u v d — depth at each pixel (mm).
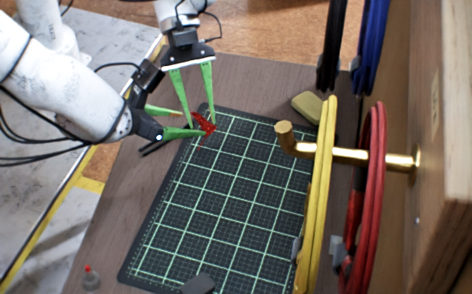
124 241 1185
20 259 1178
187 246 1177
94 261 1157
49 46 1384
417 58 508
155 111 1198
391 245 667
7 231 1187
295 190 1264
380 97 1037
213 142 1341
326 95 1440
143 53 1511
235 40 2824
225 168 1297
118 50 1516
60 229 1878
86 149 1322
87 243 1181
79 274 1140
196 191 1258
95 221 1213
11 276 1163
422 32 503
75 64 928
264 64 1503
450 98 375
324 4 3000
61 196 1271
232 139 1347
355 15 2950
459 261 366
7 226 1194
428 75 443
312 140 1349
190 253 1168
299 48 2796
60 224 1890
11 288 1753
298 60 2746
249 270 1147
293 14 2948
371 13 577
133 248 1173
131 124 1013
